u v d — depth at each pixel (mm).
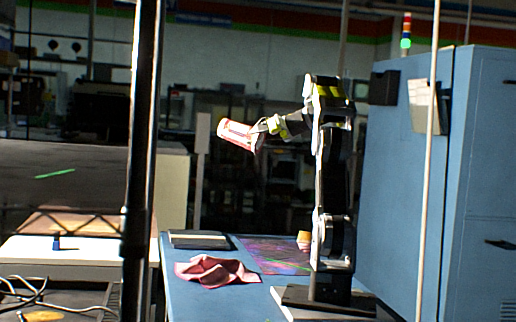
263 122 1450
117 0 6489
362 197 4089
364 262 3982
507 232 2950
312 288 1142
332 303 1135
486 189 2904
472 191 2891
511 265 2973
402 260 3420
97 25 9126
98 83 4124
